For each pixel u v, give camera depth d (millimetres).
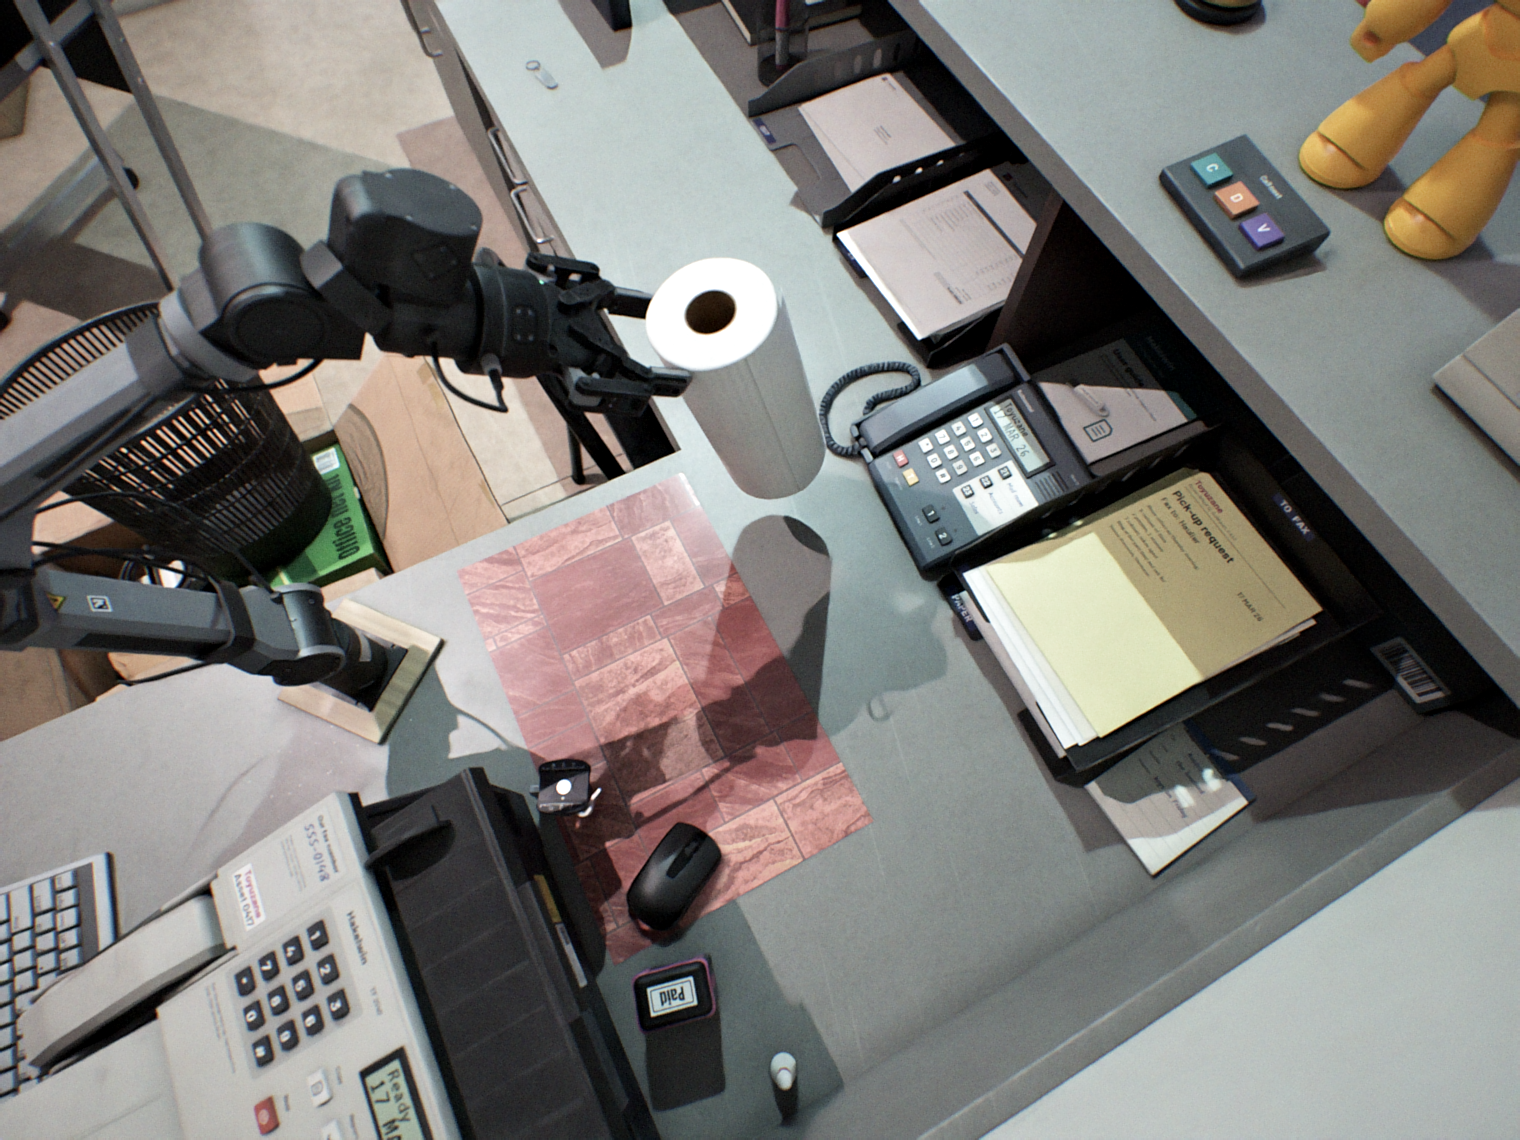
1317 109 730
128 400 440
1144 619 832
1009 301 914
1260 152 671
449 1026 512
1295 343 624
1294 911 575
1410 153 709
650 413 1322
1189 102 731
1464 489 574
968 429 942
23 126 2220
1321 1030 424
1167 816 819
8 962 738
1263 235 637
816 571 930
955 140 1210
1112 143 709
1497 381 563
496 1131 488
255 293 420
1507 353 549
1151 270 665
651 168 1183
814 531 950
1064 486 892
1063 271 887
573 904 784
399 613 901
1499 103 579
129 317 1135
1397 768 739
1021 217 1110
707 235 1133
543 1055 489
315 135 2230
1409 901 514
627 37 1298
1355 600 806
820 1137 619
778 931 777
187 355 435
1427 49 2447
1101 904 791
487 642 888
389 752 840
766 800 825
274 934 543
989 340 988
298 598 744
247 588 711
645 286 1094
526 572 922
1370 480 576
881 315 1081
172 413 971
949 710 867
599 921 777
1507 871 482
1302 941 543
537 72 1254
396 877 548
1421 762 717
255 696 861
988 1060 585
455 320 500
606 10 1276
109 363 444
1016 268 1073
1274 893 598
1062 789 835
